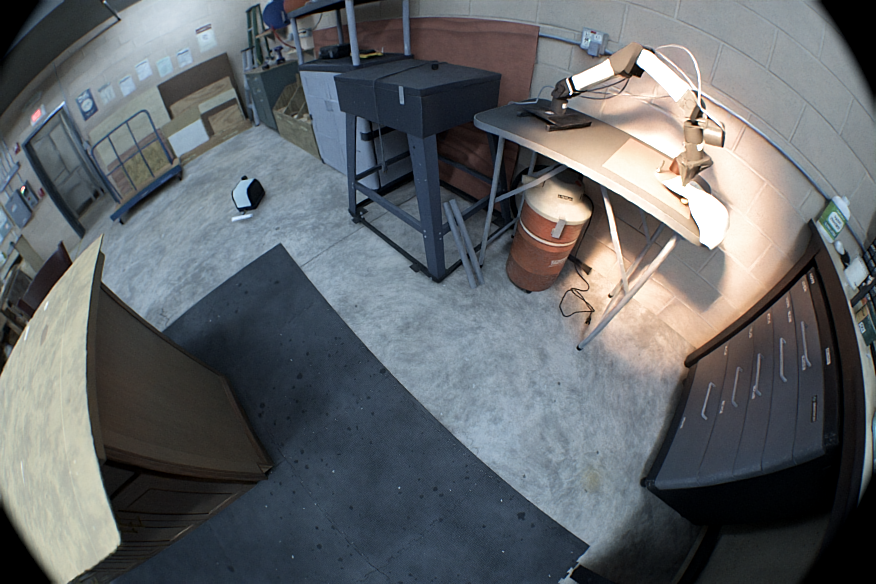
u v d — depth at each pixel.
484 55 1.168
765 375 0.457
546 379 1.173
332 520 0.810
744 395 0.522
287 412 1.079
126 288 1.531
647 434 0.954
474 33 1.106
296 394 1.132
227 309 1.409
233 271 1.600
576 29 0.786
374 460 0.973
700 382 0.865
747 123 0.476
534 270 1.304
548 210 1.035
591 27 0.735
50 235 1.575
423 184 1.120
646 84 0.742
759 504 0.263
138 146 2.051
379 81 0.917
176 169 2.439
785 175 0.430
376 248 1.680
